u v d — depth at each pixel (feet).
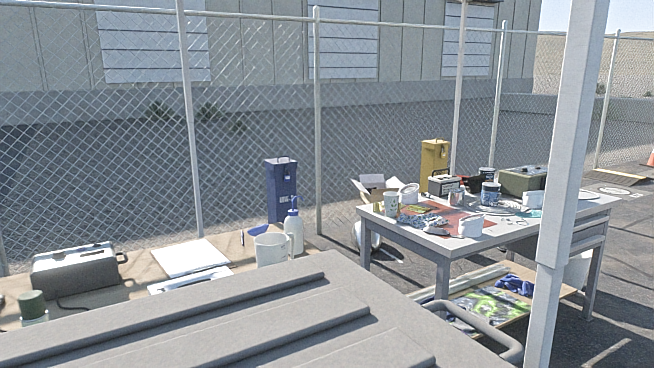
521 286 8.273
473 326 2.565
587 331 7.921
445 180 7.607
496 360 2.216
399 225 6.322
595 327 8.041
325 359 2.144
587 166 21.102
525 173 7.447
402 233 6.251
